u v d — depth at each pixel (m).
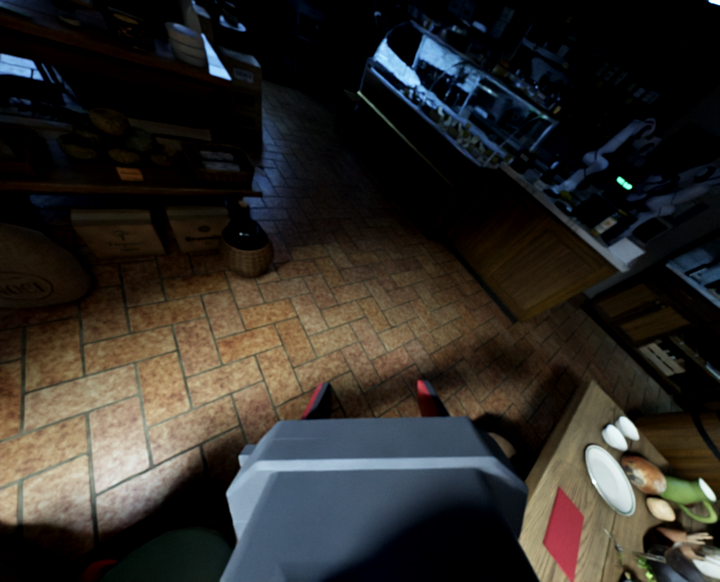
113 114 0.932
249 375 1.135
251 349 1.207
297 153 2.541
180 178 1.113
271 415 1.077
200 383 1.042
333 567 0.055
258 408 1.073
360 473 0.079
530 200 1.842
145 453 0.858
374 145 2.784
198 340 1.136
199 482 0.869
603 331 2.971
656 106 2.538
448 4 3.881
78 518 0.726
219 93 1.167
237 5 2.921
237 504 0.086
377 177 2.958
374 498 0.071
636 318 2.684
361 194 2.571
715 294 2.257
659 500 0.632
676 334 2.586
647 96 2.453
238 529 0.089
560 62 2.872
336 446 0.088
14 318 0.929
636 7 2.477
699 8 2.076
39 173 0.855
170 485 0.838
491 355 1.893
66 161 0.932
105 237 1.098
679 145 2.482
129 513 0.769
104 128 0.913
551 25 2.959
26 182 0.825
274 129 2.650
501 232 2.077
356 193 2.545
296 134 2.790
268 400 1.106
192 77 1.065
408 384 1.446
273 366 1.202
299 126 2.948
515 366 1.929
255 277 1.435
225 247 1.217
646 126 2.042
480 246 2.263
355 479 0.077
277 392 1.140
